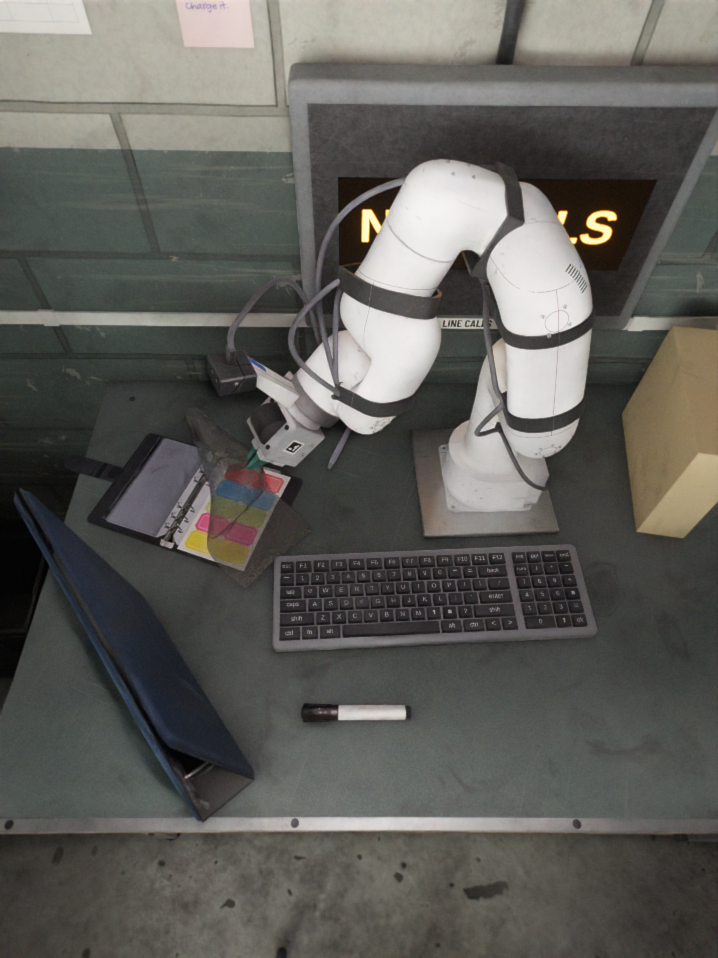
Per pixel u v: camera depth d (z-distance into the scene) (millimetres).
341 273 636
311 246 755
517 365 576
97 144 752
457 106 621
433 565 861
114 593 643
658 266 897
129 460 987
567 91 612
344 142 650
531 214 550
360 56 673
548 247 523
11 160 769
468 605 835
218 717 740
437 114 627
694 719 768
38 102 713
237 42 662
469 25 650
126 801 708
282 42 663
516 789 720
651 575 882
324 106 621
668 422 859
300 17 644
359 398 663
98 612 519
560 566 862
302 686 785
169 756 685
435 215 537
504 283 540
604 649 818
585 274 526
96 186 796
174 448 999
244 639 820
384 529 920
